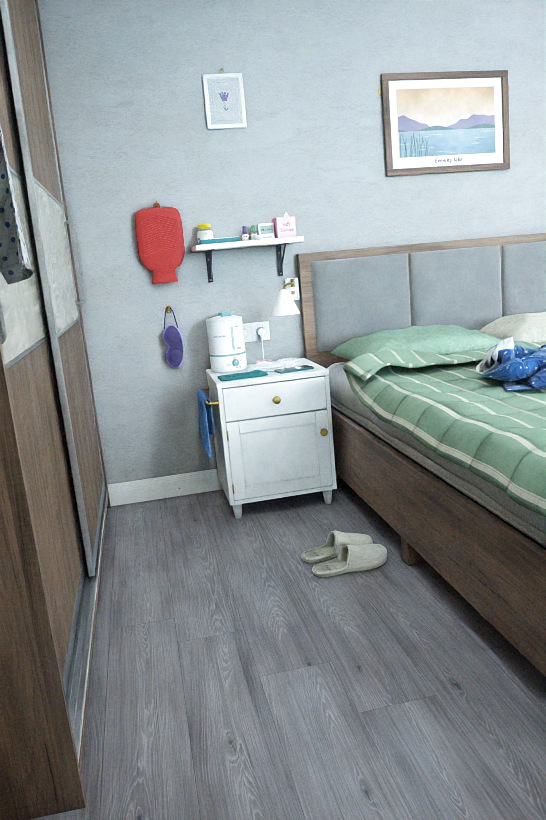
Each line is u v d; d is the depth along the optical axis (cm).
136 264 286.7
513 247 314.8
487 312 317.1
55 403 200.6
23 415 147.3
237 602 206.6
